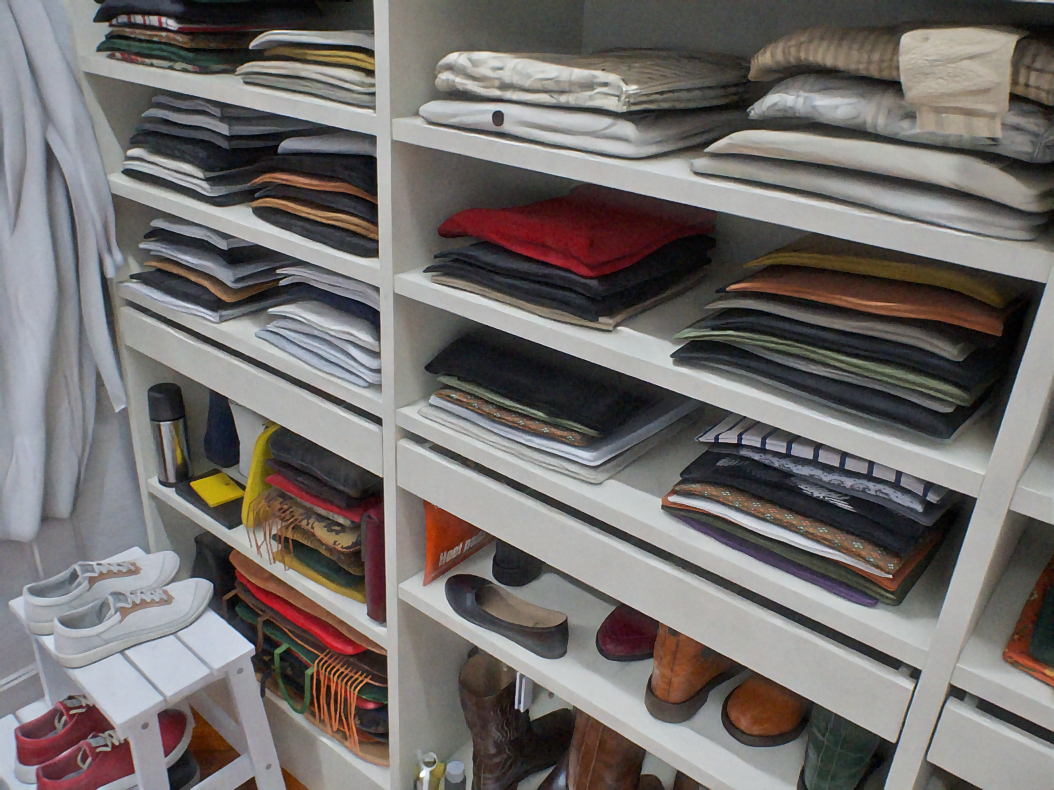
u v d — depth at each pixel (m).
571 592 1.410
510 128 0.991
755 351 0.924
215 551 1.931
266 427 1.781
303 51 1.226
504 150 1.002
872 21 1.086
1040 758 0.830
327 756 1.747
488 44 1.189
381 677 1.601
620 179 0.919
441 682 1.602
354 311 1.341
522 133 0.986
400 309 1.214
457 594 1.356
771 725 1.136
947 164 0.733
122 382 1.828
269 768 1.645
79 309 1.639
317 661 1.646
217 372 1.545
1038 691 0.827
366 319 1.353
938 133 0.758
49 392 1.631
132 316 1.675
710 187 0.859
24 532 1.693
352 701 1.600
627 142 0.930
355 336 1.299
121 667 1.451
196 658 1.477
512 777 1.603
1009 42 0.655
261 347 1.441
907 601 0.937
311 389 1.517
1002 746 0.850
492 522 1.213
